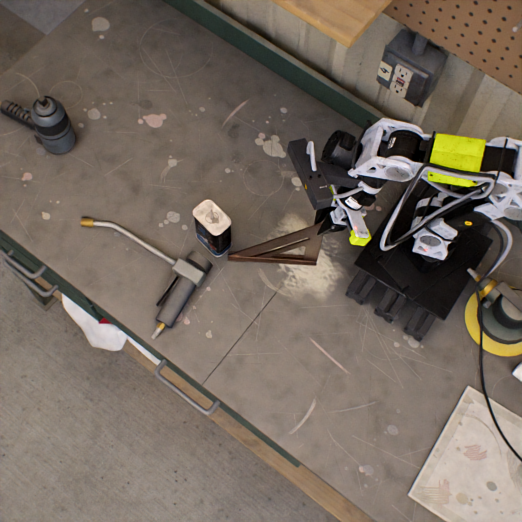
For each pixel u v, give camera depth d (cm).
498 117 143.5
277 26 166.8
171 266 150.5
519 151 113.7
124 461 222.6
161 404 229.5
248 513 217.7
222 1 168.6
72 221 153.9
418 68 135.1
